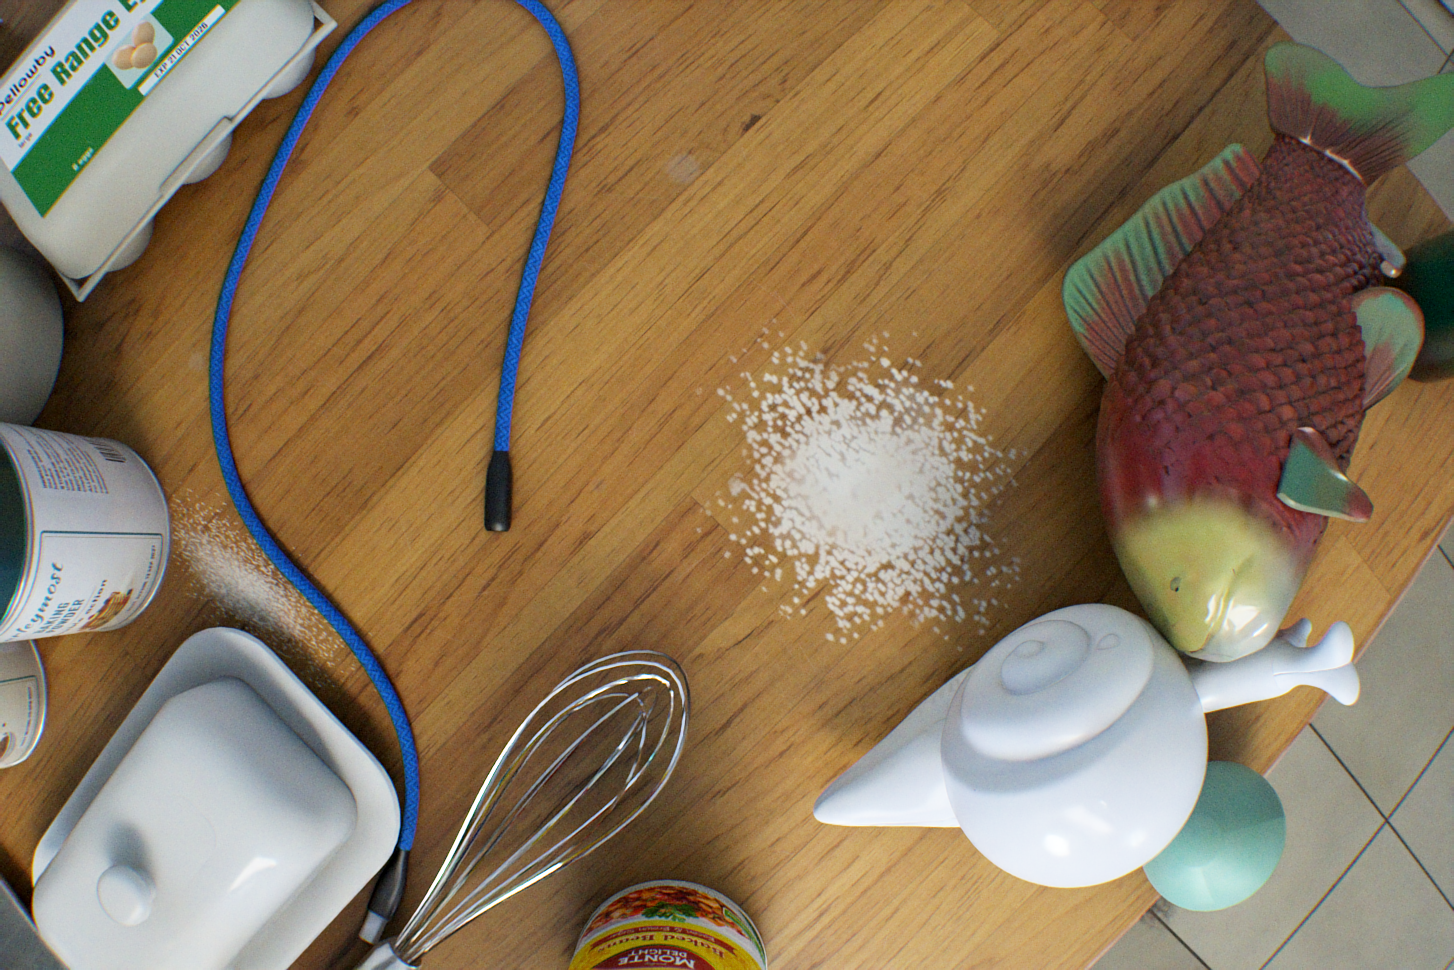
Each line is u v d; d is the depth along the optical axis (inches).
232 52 14.27
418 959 15.09
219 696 14.83
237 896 13.70
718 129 16.52
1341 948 50.05
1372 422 16.09
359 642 15.99
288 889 14.33
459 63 16.67
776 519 16.19
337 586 16.25
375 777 15.46
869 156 16.46
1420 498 16.00
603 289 16.42
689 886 15.72
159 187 15.08
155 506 15.92
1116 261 15.00
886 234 16.39
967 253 16.35
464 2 16.73
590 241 16.46
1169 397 13.40
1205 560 12.76
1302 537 12.75
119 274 16.60
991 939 15.78
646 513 16.23
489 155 16.57
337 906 15.35
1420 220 16.26
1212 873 13.05
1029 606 16.05
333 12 16.77
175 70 13.94
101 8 14.03
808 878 15.89
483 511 16.27
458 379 16.38
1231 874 13.07
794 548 16.16
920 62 16.53
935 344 16.29
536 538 16.23
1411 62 52.73
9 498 11.68
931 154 16.45
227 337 16.49
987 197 16.39
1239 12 16.52
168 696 15.73
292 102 16.69
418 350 16.42
